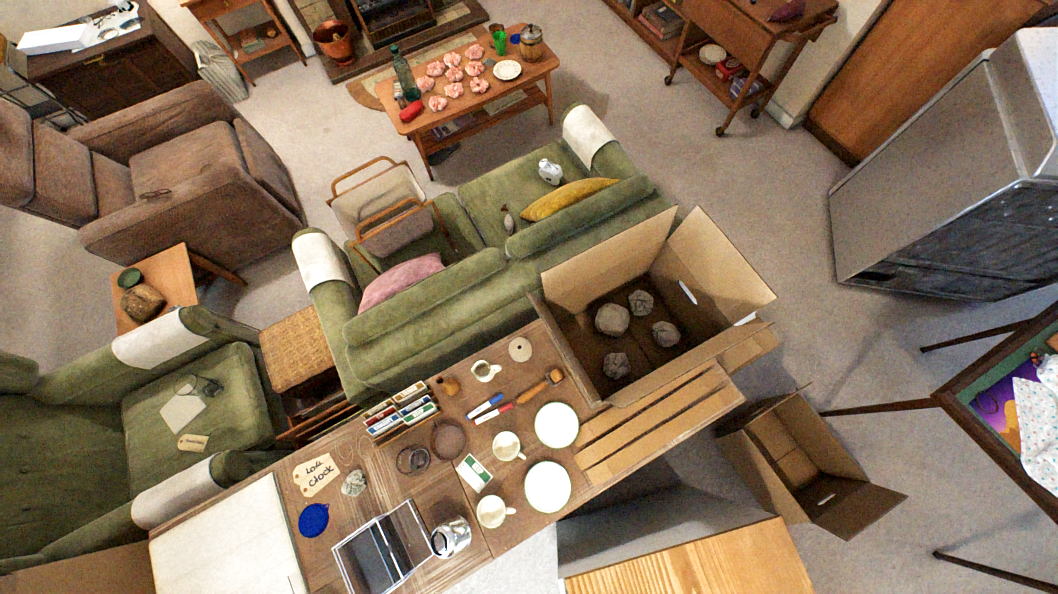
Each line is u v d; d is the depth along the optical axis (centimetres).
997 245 151.7
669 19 260.8
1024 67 126.7
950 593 152.5
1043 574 153.0
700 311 105.4
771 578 94.0
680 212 224.6
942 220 145.6
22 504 122.0
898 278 187.5
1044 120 118.4
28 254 240.0
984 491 164.6
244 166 203.6
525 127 255.8
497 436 108.9
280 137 265.0
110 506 141.9
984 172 132.8
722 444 161.7
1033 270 161.4
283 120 270.9
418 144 215.0
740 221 220.1
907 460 170.6
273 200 202.8
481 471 110.7
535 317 150.7
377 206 167.1
